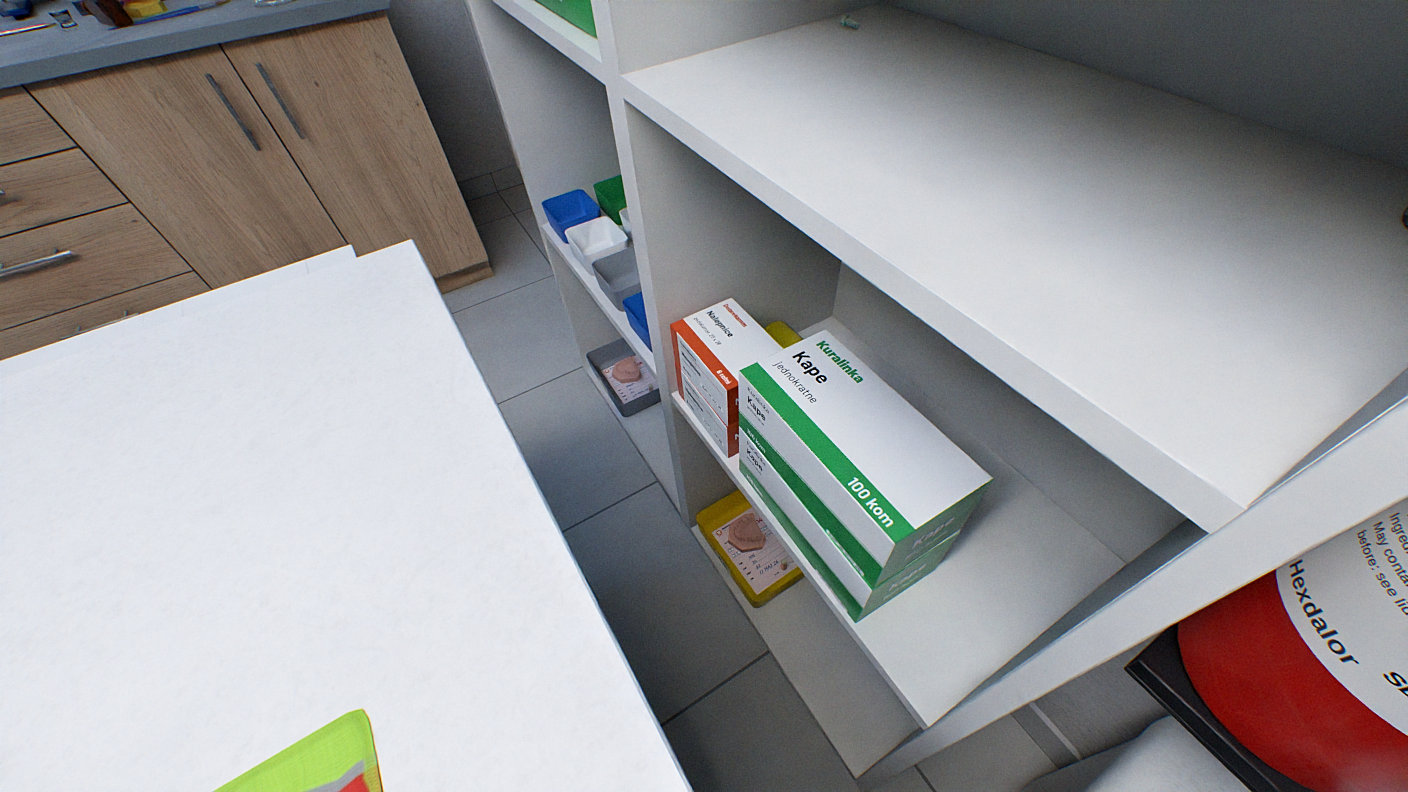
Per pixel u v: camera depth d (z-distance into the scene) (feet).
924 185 1.060
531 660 0.857
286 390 1.261
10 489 1.120
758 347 2.087
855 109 1.288
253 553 1.000
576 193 3.440
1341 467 0.513
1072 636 0.924
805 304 2.632
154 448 1.170
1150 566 0.895
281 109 4.069
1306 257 0.867
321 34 3.920
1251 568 0.624
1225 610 1.292
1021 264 0.892
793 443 1.657
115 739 0.815
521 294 5.813
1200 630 1.356
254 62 3.834
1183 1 1.174
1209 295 0.823
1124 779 1.789
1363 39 0.992
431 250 5.312
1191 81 1.219
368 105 4.325
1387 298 0.799
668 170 1.769
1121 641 0.836
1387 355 0.731
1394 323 0.767
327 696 0.839
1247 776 1.258
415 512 1.038
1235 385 0.712
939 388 2.361
